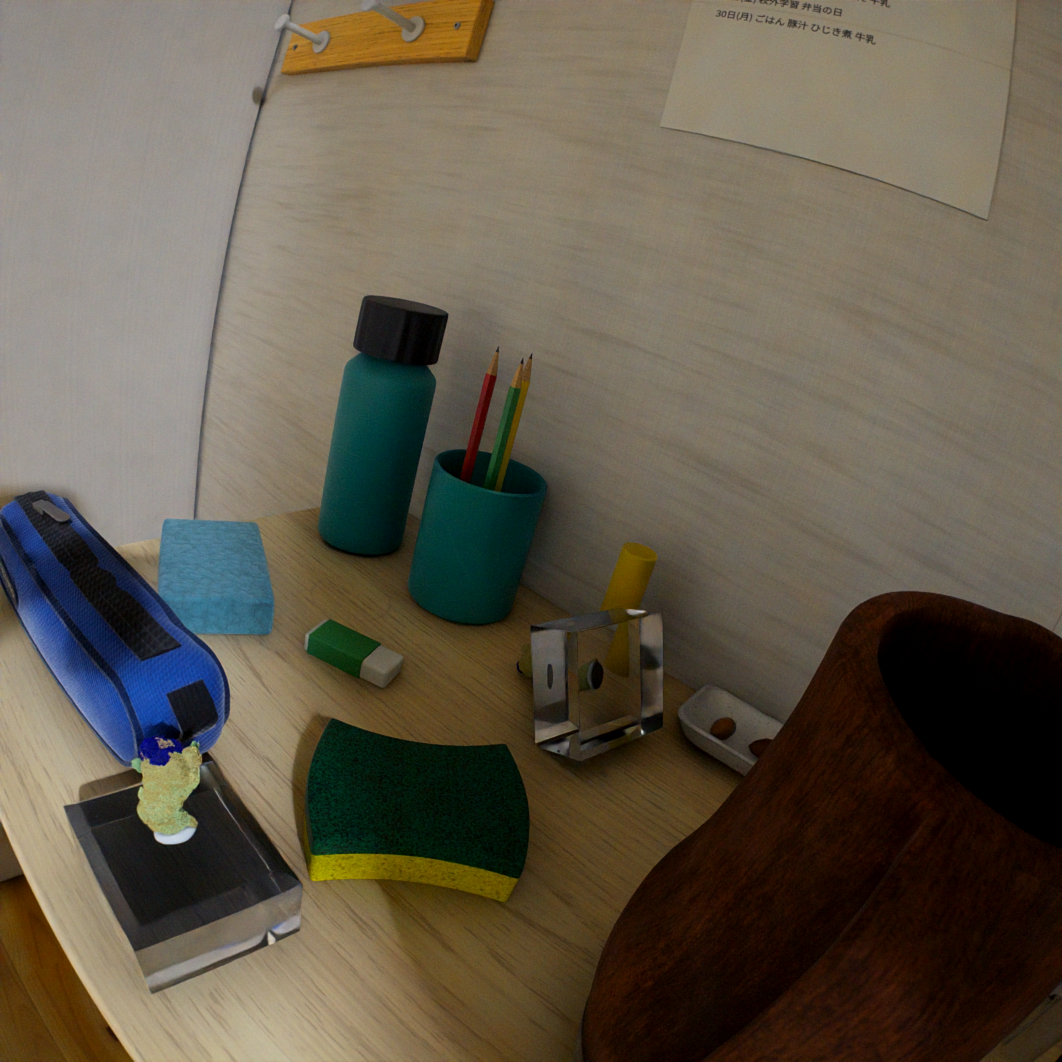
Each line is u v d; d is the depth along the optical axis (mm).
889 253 302
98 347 615
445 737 327
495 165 452
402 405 431
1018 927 73
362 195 542
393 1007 186
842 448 341
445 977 203
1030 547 278
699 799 324
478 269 478
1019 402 271
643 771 337
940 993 53
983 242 266
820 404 345
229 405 727
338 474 452
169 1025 151
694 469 401
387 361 427
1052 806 129
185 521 400
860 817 101
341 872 230
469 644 408
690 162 363
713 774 345
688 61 343
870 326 318
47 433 606
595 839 285
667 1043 120
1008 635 151
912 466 317
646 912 157
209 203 638
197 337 709
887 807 96
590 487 450
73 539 289
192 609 333
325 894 223
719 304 372
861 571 344
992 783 155
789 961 106
